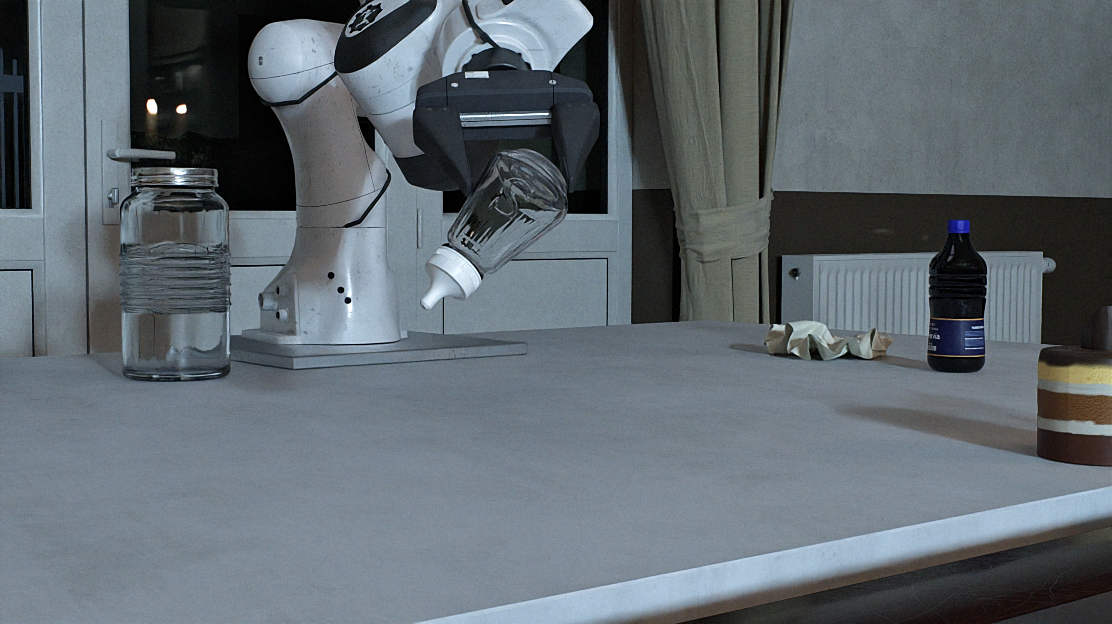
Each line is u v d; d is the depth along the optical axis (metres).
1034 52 4.825
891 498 0.913
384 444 1.128
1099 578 0.511
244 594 0.675
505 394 1.455
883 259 4.176
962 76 4.600
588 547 0.774
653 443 1.137
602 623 0.691
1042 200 4.890
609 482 0.966
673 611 0.719
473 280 1.087
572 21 1.253
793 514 0.862
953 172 4.594
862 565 0.805
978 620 0.457
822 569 0.785
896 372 1.677
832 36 4.227
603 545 0.779
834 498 0.913
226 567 0.727
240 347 1.804
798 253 4.181
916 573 0.518
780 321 4.149
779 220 4.128
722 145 3.743
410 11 1.306
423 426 1.227
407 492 0.929
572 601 0.679
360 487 0.946
